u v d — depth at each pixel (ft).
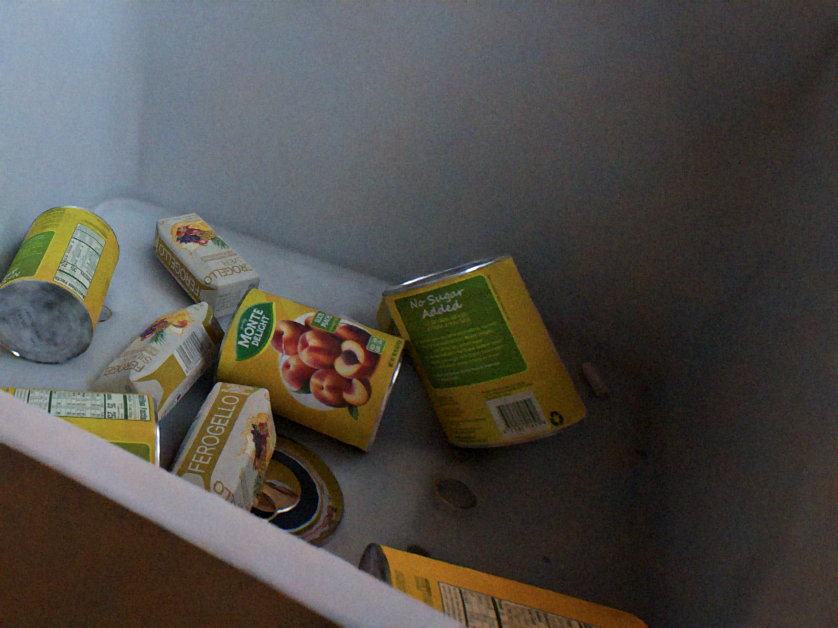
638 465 1.728
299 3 1.989
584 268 1.934
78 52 2.090
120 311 2.044
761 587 1.215
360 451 1.700
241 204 2.307
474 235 2.019
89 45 2.131
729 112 1.692
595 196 1.859
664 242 1.837
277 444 1.695
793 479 1.250
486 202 1.972
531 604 1.177
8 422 0.365
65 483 0.350
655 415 1.830
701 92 1.697
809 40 1.601
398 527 1.553
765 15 1.611
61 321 1.780
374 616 0.300
